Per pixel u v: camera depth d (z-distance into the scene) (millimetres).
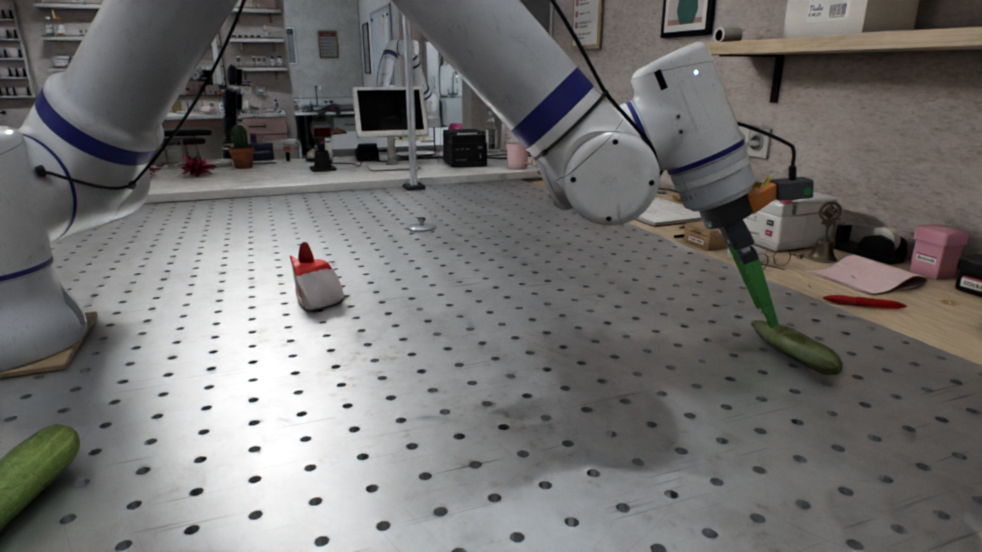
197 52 838
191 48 823
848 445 618
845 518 518
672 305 983
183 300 1011
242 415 675
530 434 638
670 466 586
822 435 635
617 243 1331
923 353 815
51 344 792
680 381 745
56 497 547
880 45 1117
